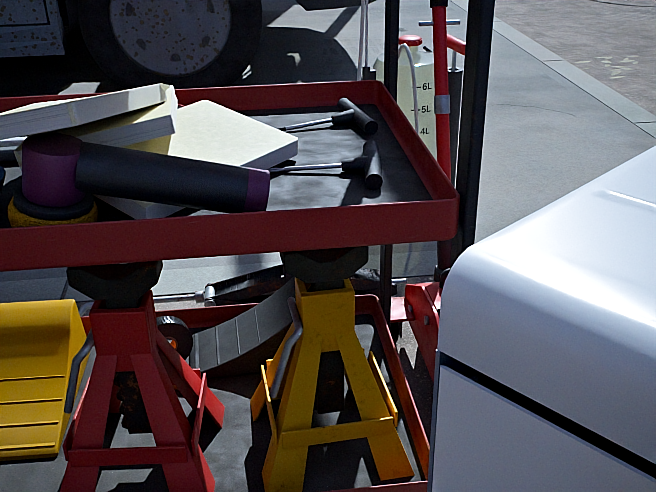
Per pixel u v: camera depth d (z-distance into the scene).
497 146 2.169
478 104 0.629
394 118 0.922
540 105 2.500
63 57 3.164
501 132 2.273
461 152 0.672
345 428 0.837
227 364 1.022
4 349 0.977
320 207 0.726
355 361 0.840
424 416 1.152
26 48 2.401
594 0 4.118
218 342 1.068
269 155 0.796
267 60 3.073
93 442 0.815
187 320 1.139
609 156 2.089
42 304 1.007
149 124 0.721
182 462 0.817
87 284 0.769
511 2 4.110
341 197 0.745
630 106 2.470
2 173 0.730
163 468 0.821
